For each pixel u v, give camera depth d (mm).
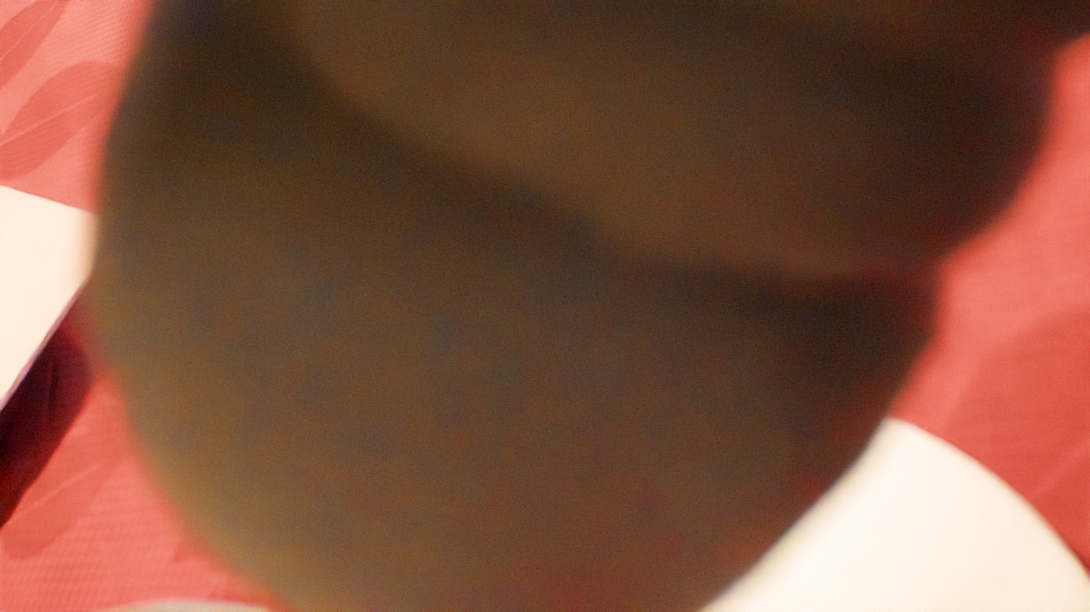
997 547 67
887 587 66
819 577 68
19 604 123
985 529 68
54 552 124
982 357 80
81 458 130
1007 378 78
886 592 66
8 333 138
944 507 69
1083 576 65
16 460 137
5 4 212
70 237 142
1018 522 68
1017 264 82
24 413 141
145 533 118
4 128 185
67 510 127
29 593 123
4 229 152
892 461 72
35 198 152
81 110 174
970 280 83
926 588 66
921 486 70
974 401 79
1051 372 77
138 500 121
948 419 79
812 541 69
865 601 66
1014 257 82
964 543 67
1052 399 76
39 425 138
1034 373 78
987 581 66
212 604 75
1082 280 79
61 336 145
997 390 78
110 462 127
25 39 199
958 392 80
